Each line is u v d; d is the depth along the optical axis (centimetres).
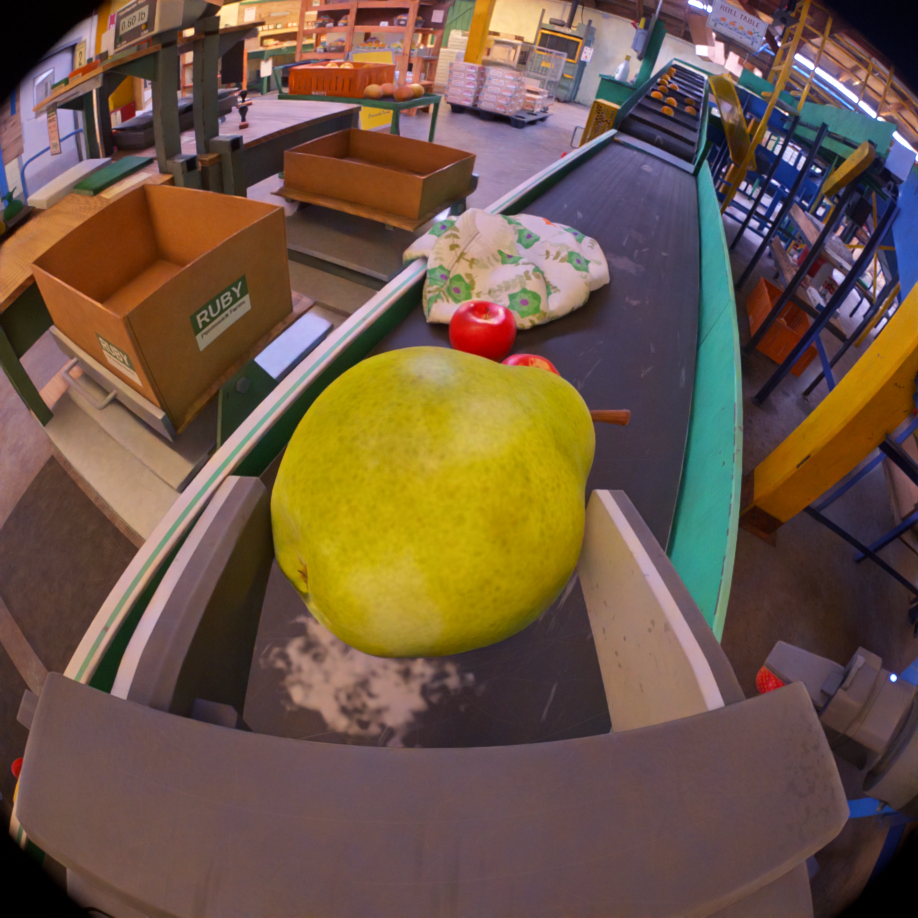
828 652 122.2
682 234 95.8
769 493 134.0
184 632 5.2
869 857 58.3
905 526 119.6
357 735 30.1
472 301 49.9
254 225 48.5
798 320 234.2
